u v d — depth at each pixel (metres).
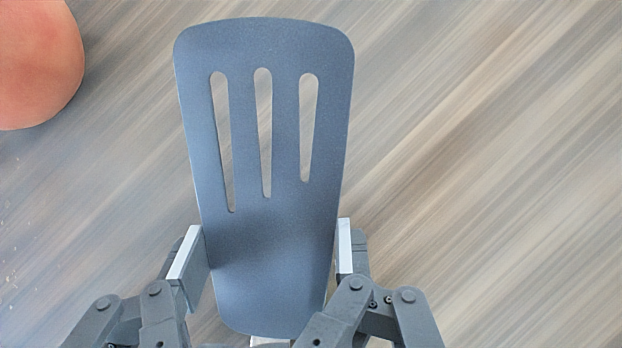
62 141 0.230
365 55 0.211
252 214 0.178
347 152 0.208
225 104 0.219
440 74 0.206
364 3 0.214
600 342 0.186
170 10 0.228
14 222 0.229
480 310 0.194
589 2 0.199
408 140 0.205
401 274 0.200
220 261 0.189
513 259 0.194
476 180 0.199
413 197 0.202
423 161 0.203
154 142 0.223
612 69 0.195
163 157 0.221
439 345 0.122
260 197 0.175
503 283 0.194
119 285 0.218
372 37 0.212
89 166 0.226
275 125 0.161
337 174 0.166
